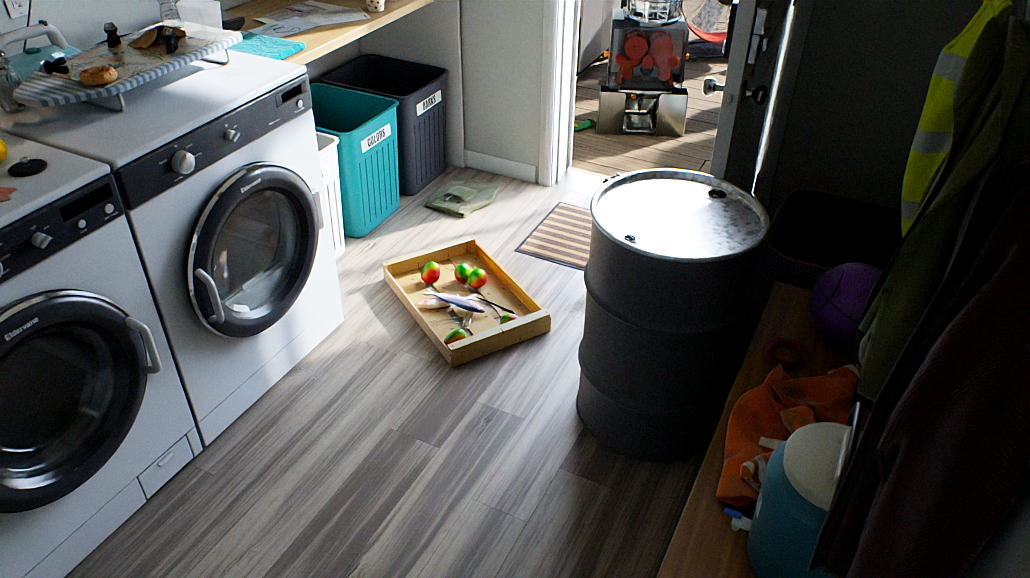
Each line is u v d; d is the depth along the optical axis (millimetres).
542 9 3230
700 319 2005
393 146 3296
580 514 2162
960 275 863
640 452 2308
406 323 2840
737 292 2009
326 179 2941
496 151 3725
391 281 2980
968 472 911
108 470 1998
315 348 2723
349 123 3416
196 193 2015
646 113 4306
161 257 1967
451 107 3663
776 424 1795
